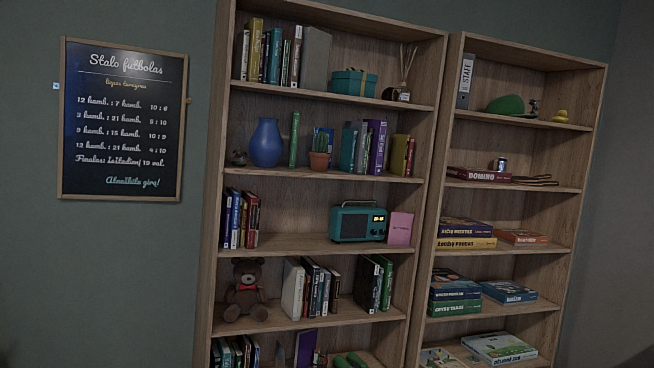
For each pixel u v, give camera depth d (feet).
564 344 9.540
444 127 6.176
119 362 6.044
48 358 5.688
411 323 6.692
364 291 6.640
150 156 5.726
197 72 5.828
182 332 6.320
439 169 6.238
